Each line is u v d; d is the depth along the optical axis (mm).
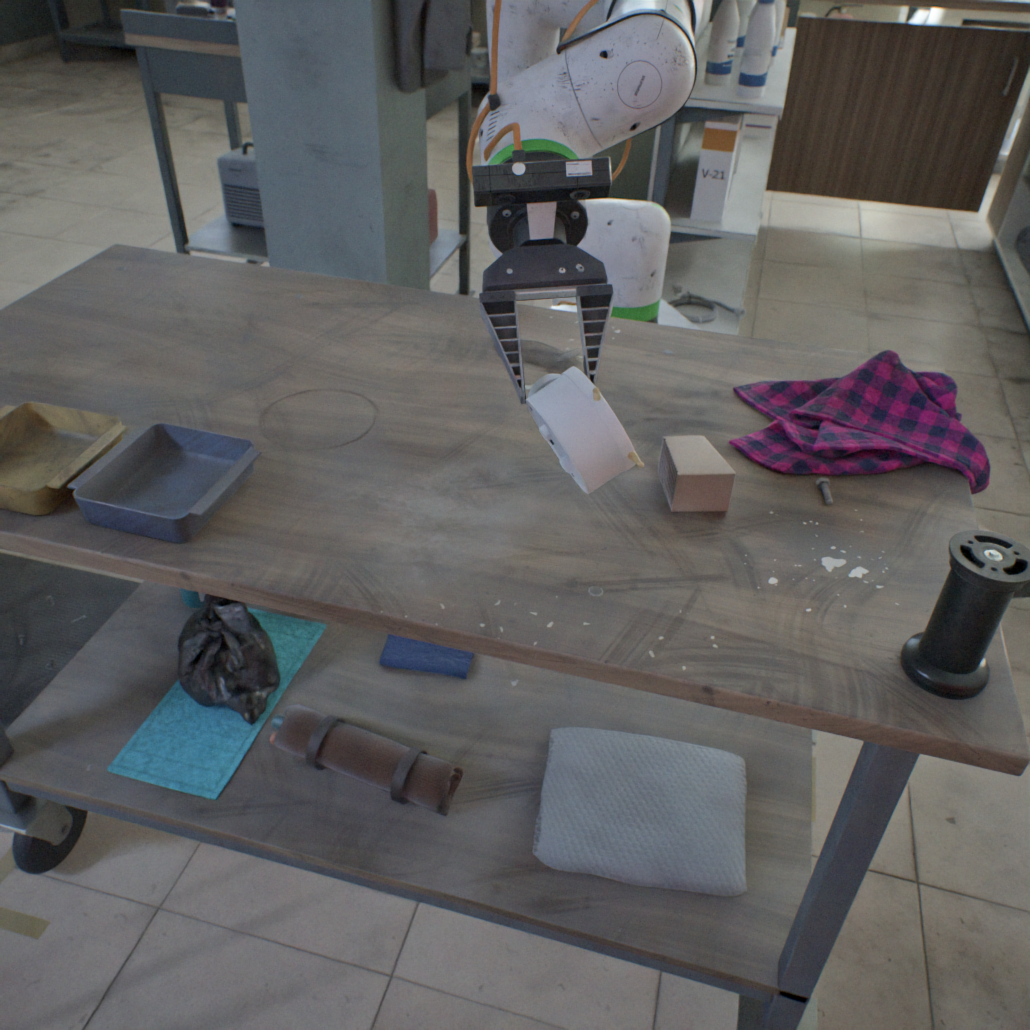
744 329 3327
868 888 1584
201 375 1188
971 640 756
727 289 3210
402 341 1285
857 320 3416
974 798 1739
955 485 1043
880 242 4067
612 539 944
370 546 922
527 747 1423
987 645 766
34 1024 1371
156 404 1127
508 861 1267
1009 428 2824
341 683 1515
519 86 934
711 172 2631
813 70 3894
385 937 1486
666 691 804
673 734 1453
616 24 903
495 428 1109
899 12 5314
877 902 1564
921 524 982
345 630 1614
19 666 1917
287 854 1278
